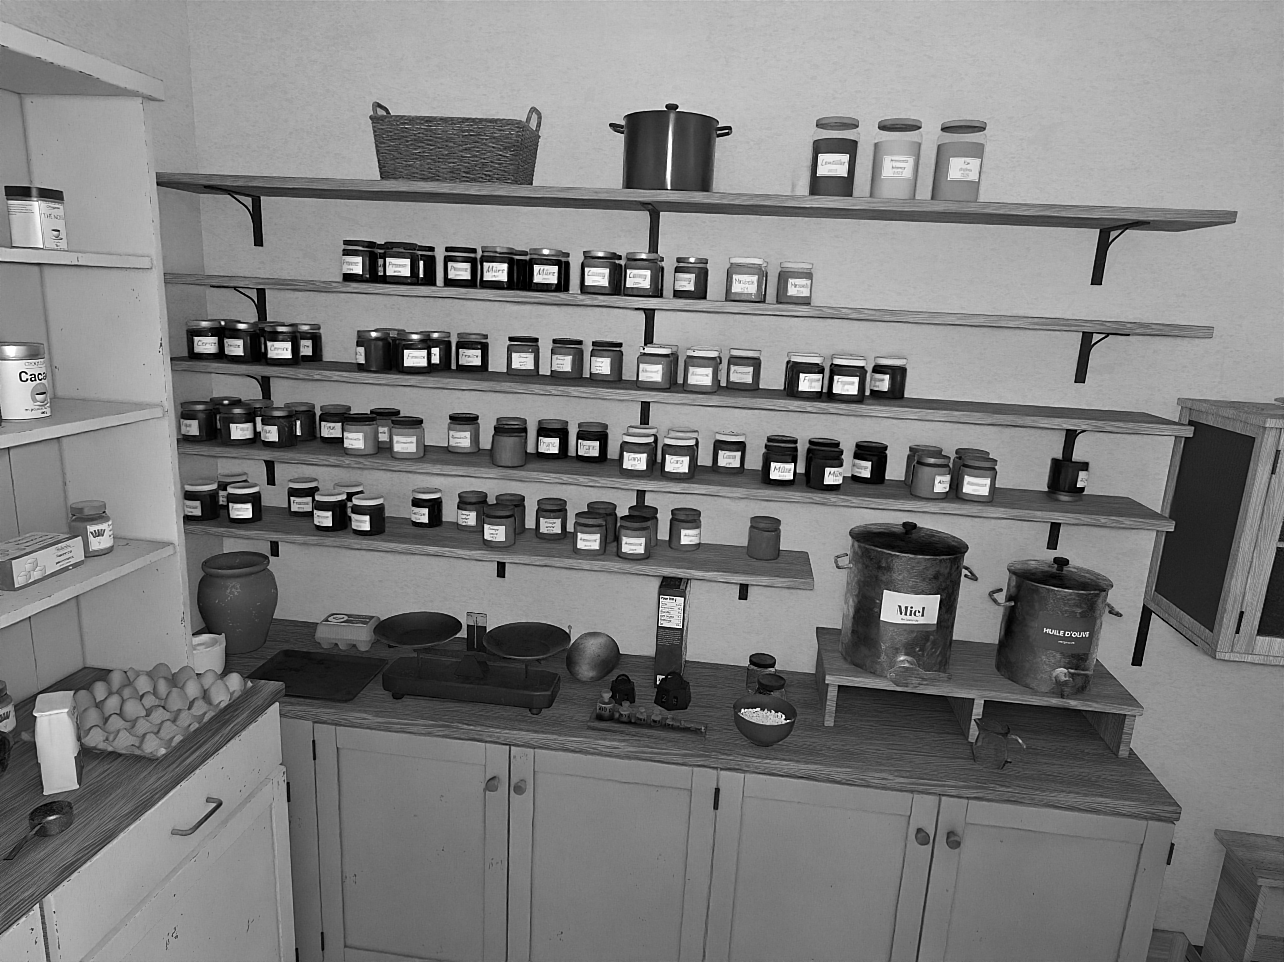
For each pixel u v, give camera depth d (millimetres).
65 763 1426
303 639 2281
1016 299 1968
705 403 1883
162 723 1619
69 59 1394
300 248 2169
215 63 2094
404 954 2048
